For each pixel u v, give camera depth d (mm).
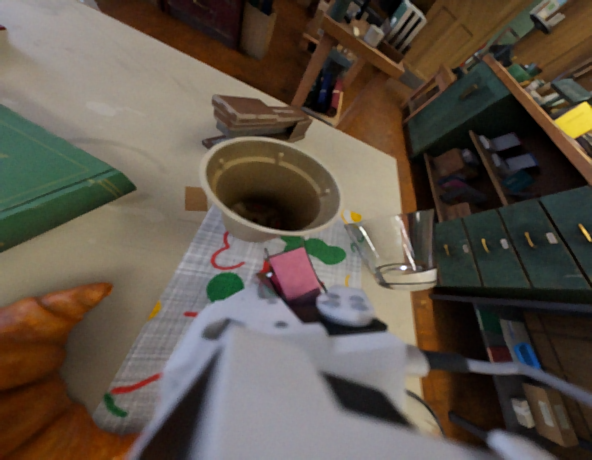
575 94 1146
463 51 2805
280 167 143
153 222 149
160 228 149
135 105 185
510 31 2730
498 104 1464
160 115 191
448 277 1262
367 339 55
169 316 128
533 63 1605
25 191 103
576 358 1071
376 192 293
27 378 78
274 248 181
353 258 217
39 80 158
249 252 169
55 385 85
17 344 79
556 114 1166
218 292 146
